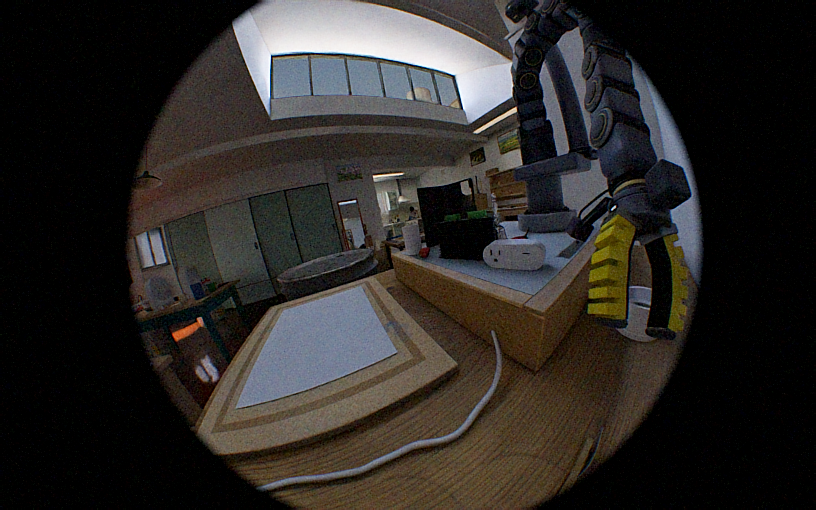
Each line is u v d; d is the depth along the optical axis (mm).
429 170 6099
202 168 1758
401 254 464
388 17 1088
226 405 117
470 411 126
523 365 158
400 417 132
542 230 386
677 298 51
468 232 303
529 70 252
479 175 4206
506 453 82
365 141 2948
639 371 86
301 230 3226
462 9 747
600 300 87
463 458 87
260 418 113
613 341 134
